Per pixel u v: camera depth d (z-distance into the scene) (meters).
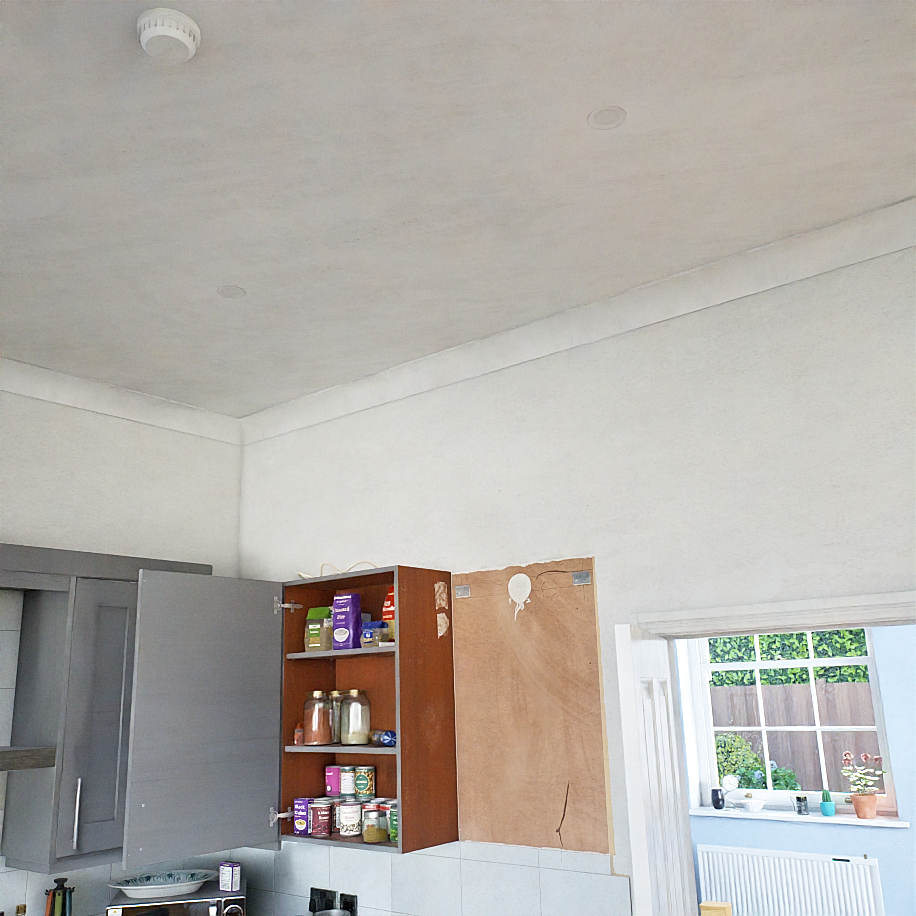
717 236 2.587
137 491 3.746
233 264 2.659
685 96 1.965
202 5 1.663
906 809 5.225
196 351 3.315
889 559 2.375
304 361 3.449
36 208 2.324
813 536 2.508
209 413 4.008
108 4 1.653
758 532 2.608
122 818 3.093
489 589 3.179
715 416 2.756
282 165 2.172
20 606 3.275
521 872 2.886
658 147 2.149
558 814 2.852
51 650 3.099
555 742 2.904
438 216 2.428
